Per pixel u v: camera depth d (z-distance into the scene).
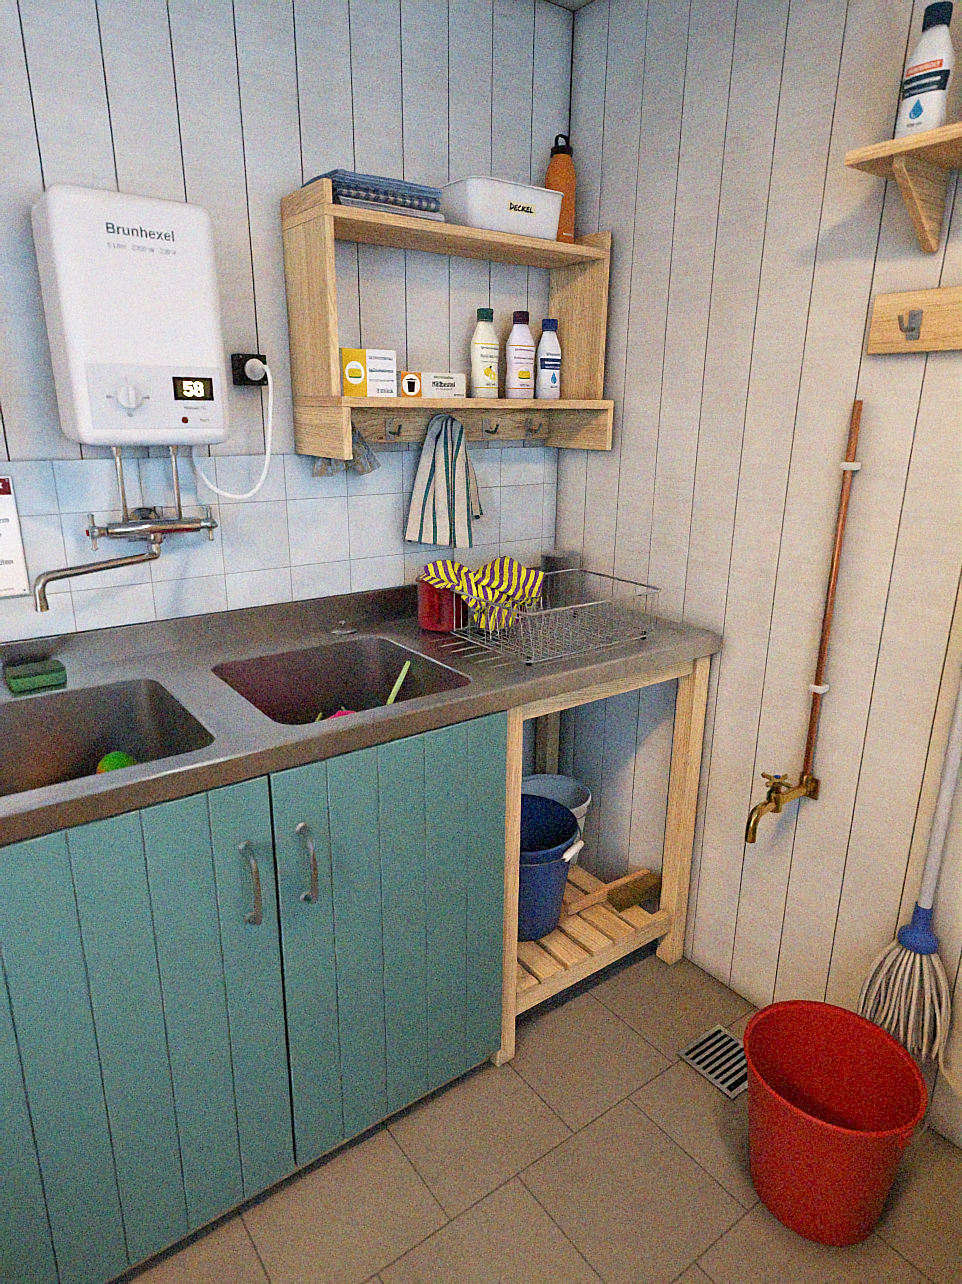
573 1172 1.526
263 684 1.678
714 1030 1.866
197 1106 1.298
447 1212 1.449
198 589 1.691
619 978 2.036
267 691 1.686
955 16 1.290
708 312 1.739
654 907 2.179
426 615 1.852
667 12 1.706
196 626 1.701
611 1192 1.489
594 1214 1.449
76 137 1.392
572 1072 1.750
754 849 1.872
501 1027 1.735
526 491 2.157
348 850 1.356
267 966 1.314
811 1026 1.569
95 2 1.372
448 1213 1.448
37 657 1.533
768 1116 1.392
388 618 1.955
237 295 1.607
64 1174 1.189
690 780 1.941
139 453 1.568
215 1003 1.272
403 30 1.681
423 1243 1.397
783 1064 1.582
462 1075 1.739
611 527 2.078
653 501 1.952
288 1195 1.478
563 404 1.864
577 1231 1.419
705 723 1.929
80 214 1.253
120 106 1.419
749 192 1.618
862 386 1.496
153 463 1.579
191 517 1.581
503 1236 1.409
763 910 1.881
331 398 1.571
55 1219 1.197
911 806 1.551
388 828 1.397
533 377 1.947
